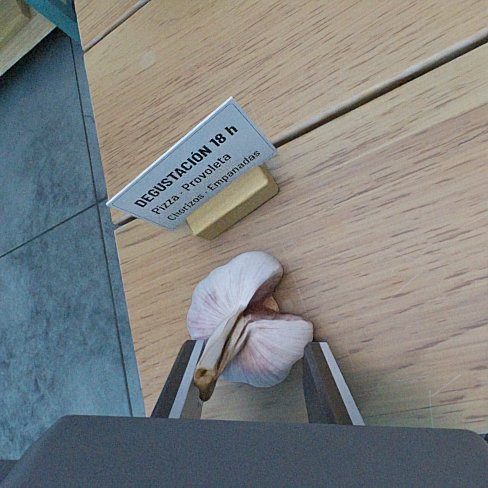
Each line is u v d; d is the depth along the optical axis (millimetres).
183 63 224
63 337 1323
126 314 1199
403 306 148
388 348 149
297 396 163
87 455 69
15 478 67
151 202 163
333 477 64
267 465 66
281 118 187
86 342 1265
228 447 71
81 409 1231
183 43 227
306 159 177
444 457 68
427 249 147
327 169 172
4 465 82
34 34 1303
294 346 138
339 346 158
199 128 136
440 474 64
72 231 1384
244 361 140
